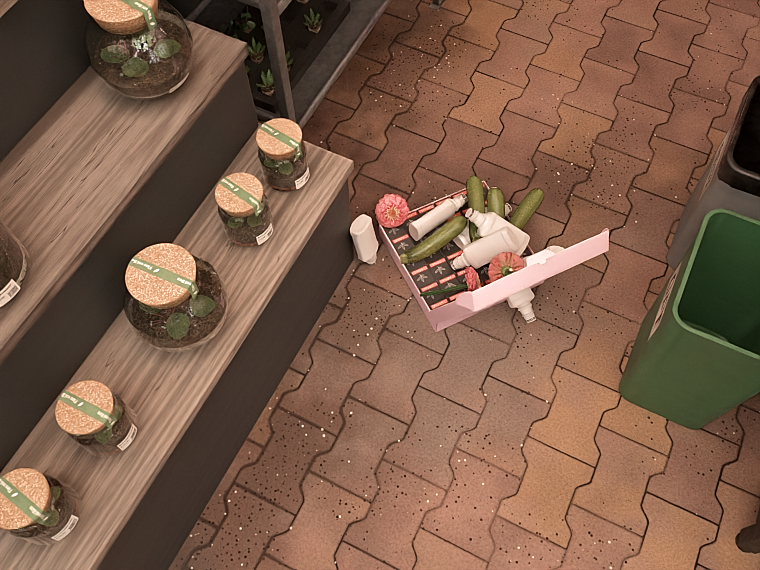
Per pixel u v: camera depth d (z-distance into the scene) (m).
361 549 1.601
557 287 1.901
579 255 1.516
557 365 1.800
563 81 2.232
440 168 2.083
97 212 1.229
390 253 1.945
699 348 1.402
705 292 1.702
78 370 1.353
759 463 1.685
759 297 1.632
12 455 1.275
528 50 2.293
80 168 1.272
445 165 2.087
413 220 1.940
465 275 1.768
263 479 1.674
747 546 1.564
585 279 1.911
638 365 1.609
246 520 1.632
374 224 1.996
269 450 1.705
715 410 1.582
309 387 1.777
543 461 1.689
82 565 1.195
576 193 2.039
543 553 1.596
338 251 1.785
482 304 1.476
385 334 1.841
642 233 1.976
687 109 2.177
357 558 1.593
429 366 1.800
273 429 1.728
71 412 1.178
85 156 1.284
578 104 2.189
